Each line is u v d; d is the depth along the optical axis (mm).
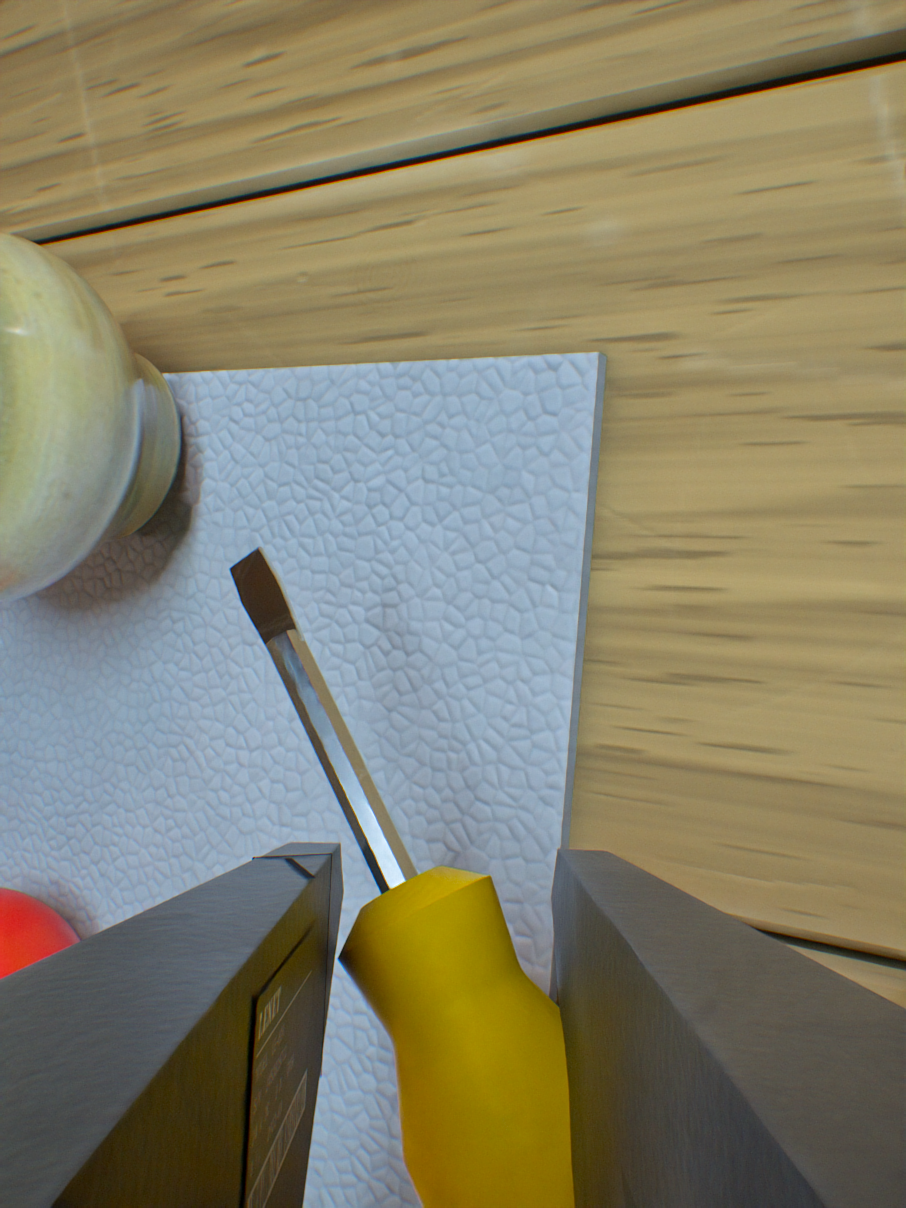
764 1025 56
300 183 224
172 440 226
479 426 192
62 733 256
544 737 184
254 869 103
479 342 196
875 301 158
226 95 232
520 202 192
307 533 214
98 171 255
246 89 229
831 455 162
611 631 182
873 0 159
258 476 221
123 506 206
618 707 181
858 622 160
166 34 242
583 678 185
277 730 218
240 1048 65
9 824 268
